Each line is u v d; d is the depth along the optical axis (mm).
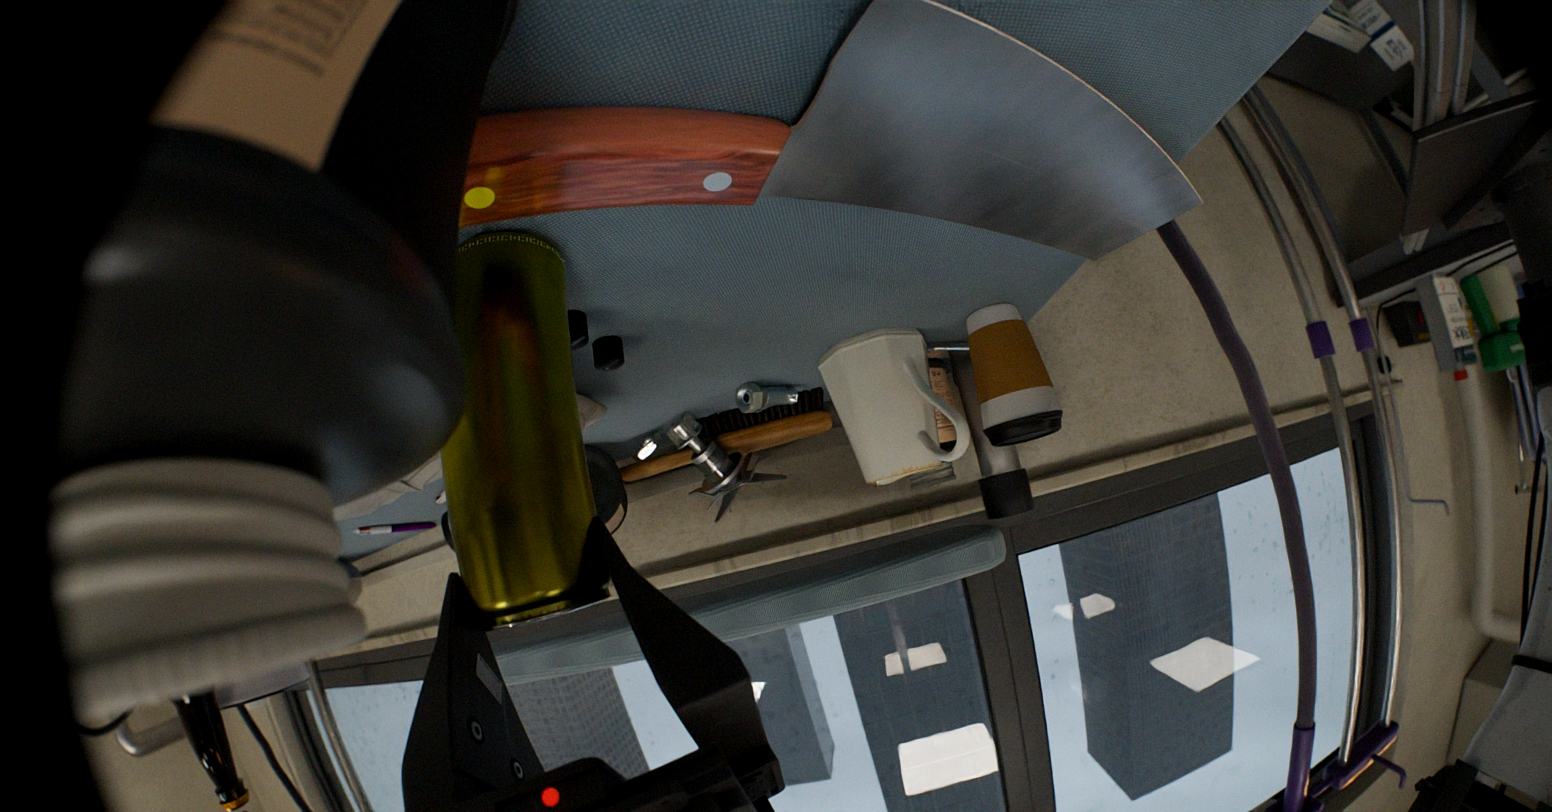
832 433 569
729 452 472
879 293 274
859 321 315
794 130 110
